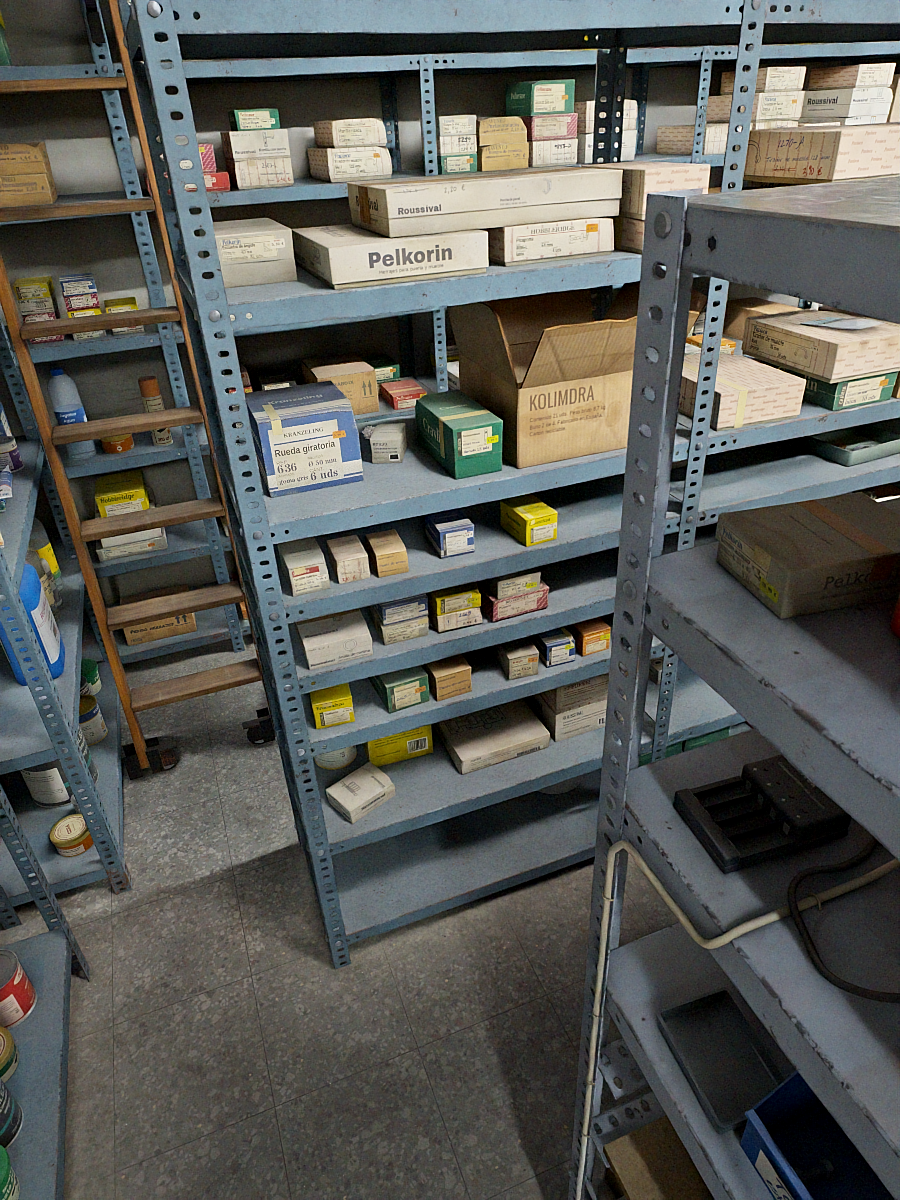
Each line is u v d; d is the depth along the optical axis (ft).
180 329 7.533
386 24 3.094
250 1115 5.008
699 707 6.208
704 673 1.720
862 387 4.978
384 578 4.411
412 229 3.636
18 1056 4.847
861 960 1.812
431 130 7.449
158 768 7.603
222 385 3.526
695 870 2.045
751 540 1.763
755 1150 2.210
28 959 5.445
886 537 1.744
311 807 4.966
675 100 9.456
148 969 5.914
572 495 5.249
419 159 8.739
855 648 1.613
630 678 2.029
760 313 10.221
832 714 1.443
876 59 10.080
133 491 8.217
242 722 7.879
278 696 4.462
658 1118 3.477
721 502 5.050
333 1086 5.136
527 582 4.794
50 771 6.737
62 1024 5.037
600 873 2.519
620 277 3.984
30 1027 5.029
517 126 7.798
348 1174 4.702
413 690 4.911
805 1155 2.256
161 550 8.602
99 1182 4.725
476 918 6.163
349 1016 5.533
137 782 7.625
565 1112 4.940
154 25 2.834
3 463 6.689
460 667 4.974
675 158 8.460
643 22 3.438
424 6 3.113
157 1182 4.712
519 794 5.650
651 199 1.509
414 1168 4.714
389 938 6.046
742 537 1.796
